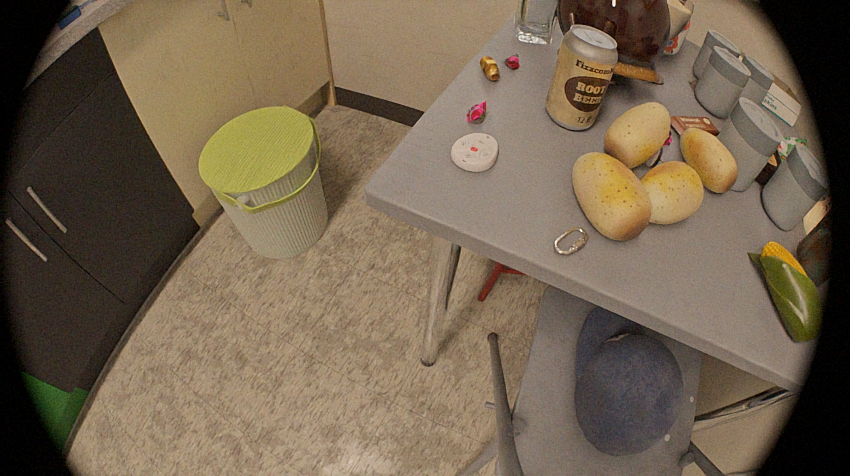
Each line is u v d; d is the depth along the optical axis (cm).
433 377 96.1
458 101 43.5
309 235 113.7
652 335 55.4
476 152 36.6
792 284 23.7
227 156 91.5
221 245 118.3
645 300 28.9
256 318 104.3
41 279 56.1
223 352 97.6
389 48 124.0
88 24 43.8
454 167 37.2
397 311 106.8
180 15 69.2
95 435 74.9
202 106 93.0
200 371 93.6
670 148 40.8
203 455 79.2
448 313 106.5
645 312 28.5
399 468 81.9
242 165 89.5
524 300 108.7
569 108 38.1
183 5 68.2
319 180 109.3
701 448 57.8
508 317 105.7
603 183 29.9
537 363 53.8
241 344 99.4
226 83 97.5
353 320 105.0
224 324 102.6
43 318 57.8
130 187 79.4
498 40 53.7
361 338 102.1
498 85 45.8
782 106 49.9
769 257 26.4
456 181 36.1
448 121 41.2
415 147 38.7
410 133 40.0
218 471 77.2
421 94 135.2
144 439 78.5
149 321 101.0
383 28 117.7
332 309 106.8
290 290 109.8
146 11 59.0
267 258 115.8
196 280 110.5
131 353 93.9
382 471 81.3
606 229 29.9
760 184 38.6
